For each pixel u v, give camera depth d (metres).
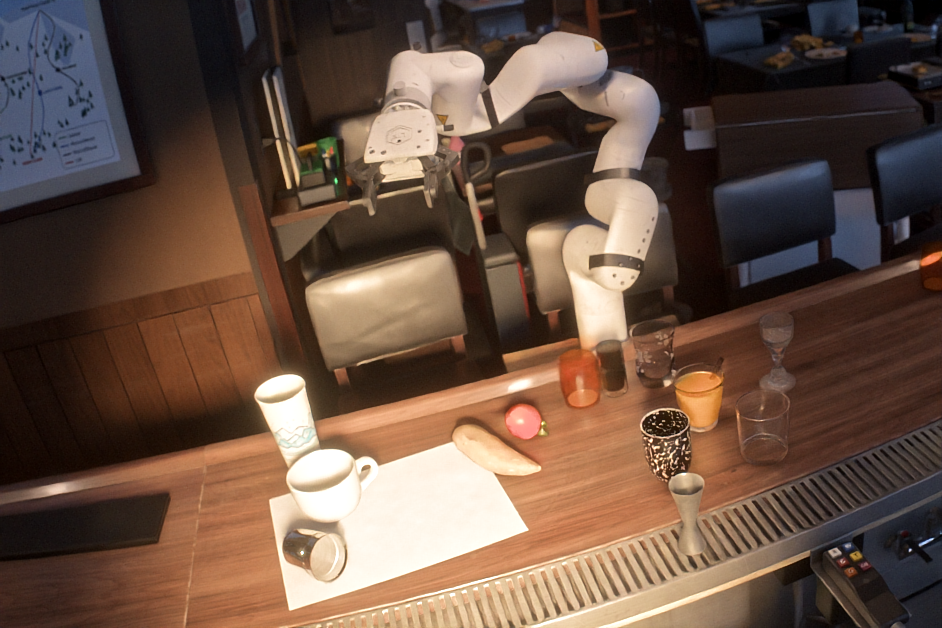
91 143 1.973
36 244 1.997
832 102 3.597
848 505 1.139
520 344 3.056
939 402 1.277
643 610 1.011
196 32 2.002
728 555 1.086
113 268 2.093
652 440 1.163
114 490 1.280
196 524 1.192
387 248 3.231
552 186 3.295
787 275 2.468
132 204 2.066
